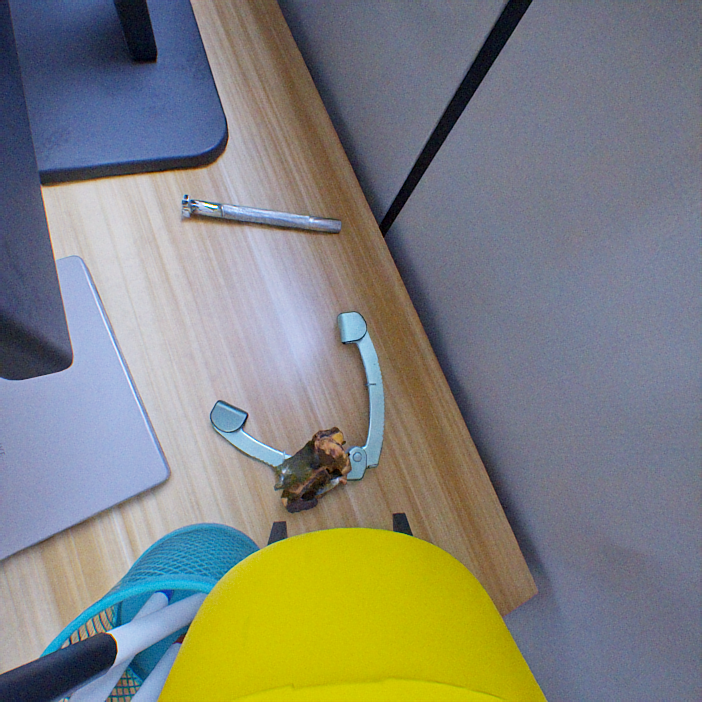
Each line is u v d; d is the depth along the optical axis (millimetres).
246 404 229
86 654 100
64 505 182
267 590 71
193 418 219
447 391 265
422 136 226
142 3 222
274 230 261
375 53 241
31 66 234
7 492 177
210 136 253
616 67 125
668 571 169
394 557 78
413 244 274
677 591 168
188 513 207
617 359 160
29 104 228
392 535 87
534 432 222
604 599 212
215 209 243
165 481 208
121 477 191
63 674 91
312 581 71
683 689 181
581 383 181
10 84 116
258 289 248
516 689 55
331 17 273
